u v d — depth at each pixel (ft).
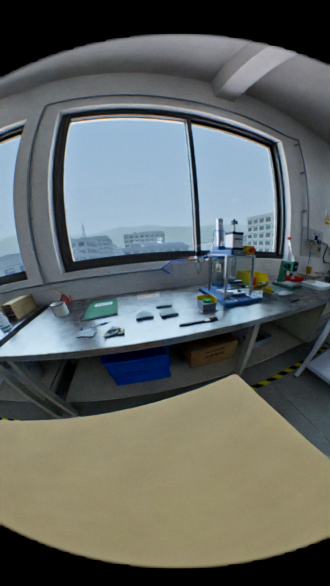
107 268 3.207
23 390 1.542
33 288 2.813
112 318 2.166
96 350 1.446
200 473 0.249
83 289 3.242
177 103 1.298
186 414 0.518
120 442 0.372
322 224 4.409
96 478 0.196
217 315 2.121
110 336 1.673
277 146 2.621
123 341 1.576
